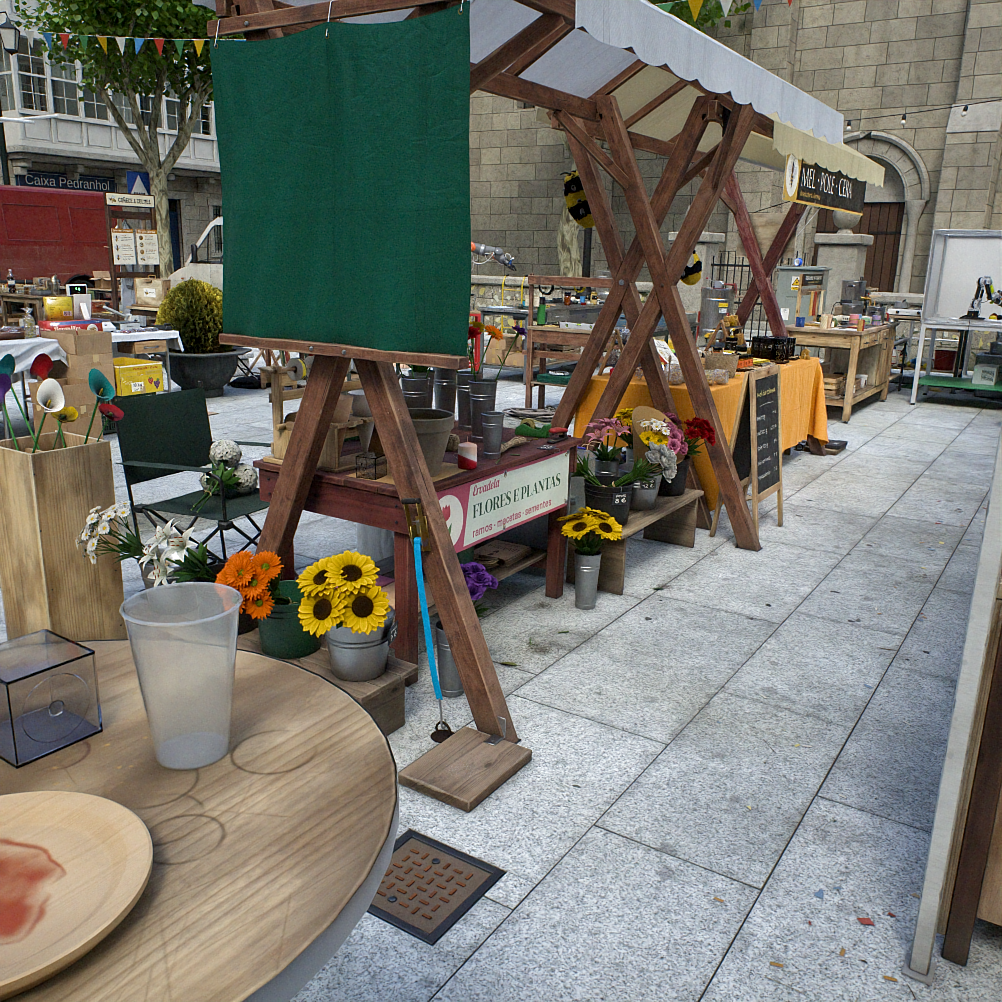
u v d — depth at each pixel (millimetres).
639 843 2400
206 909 587
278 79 2710
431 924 2092
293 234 2802
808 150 5010
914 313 10878
